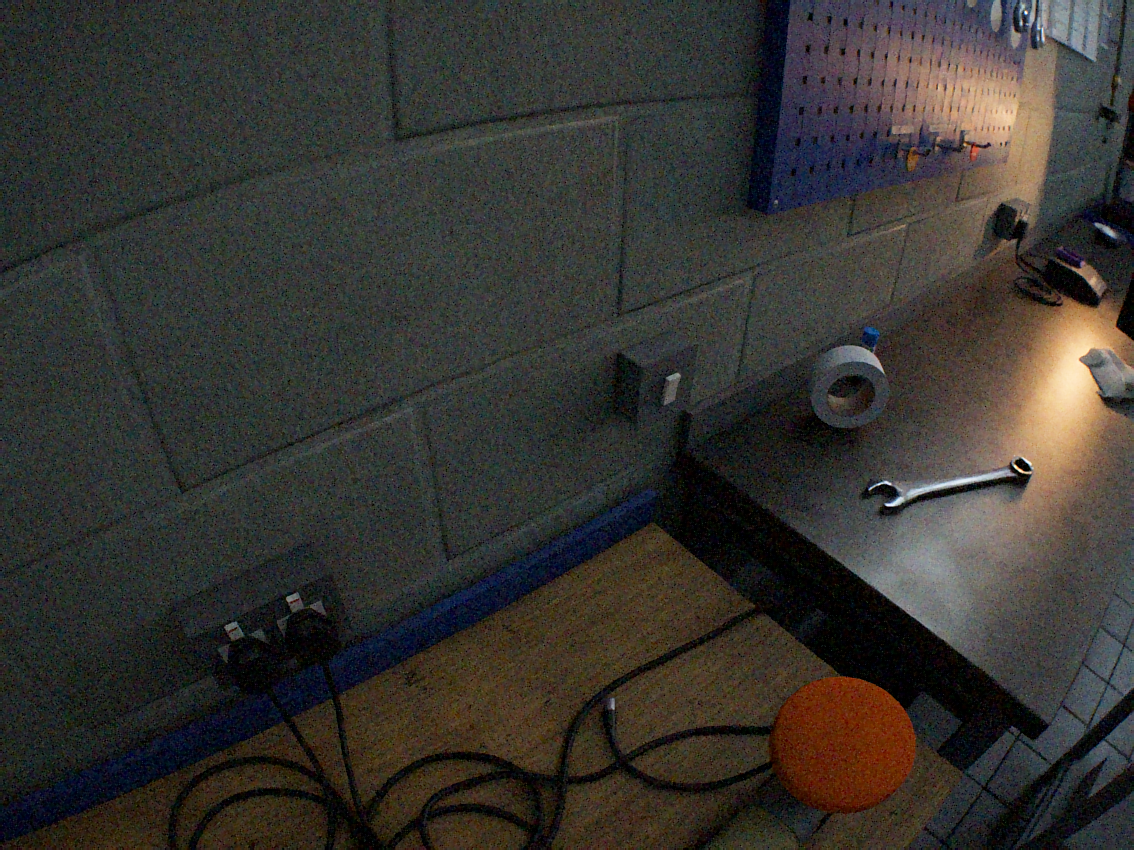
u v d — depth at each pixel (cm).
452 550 72.9
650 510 88.4
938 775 58.8
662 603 79.8
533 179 55.1
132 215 36.0
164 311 40.9
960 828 119.6
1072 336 122.2
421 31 41.7
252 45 35.1
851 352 88.9
